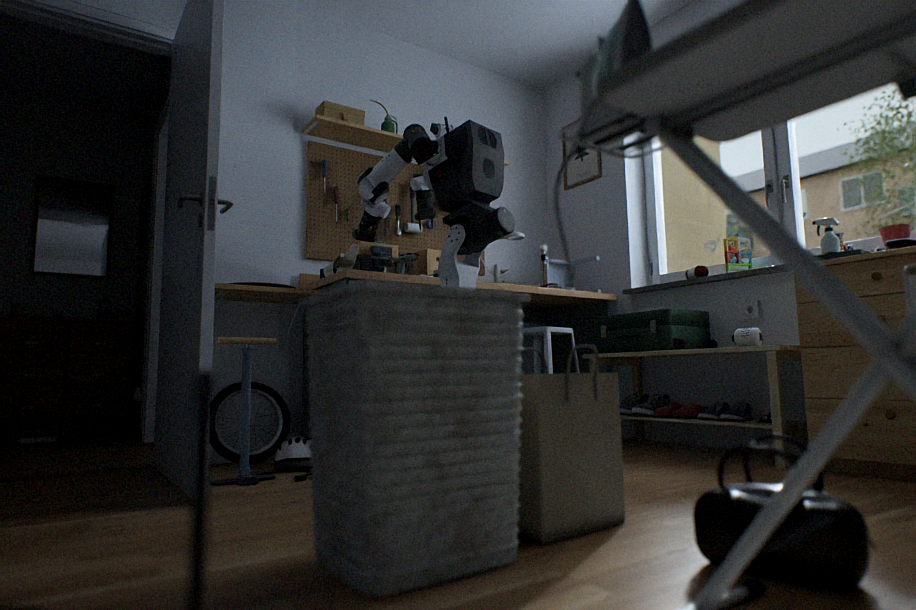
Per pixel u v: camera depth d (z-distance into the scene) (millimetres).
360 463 1097
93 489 2169
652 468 2432
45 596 1102
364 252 2733
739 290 3025
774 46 810
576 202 4026
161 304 2708
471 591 1092
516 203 4101
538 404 1401
